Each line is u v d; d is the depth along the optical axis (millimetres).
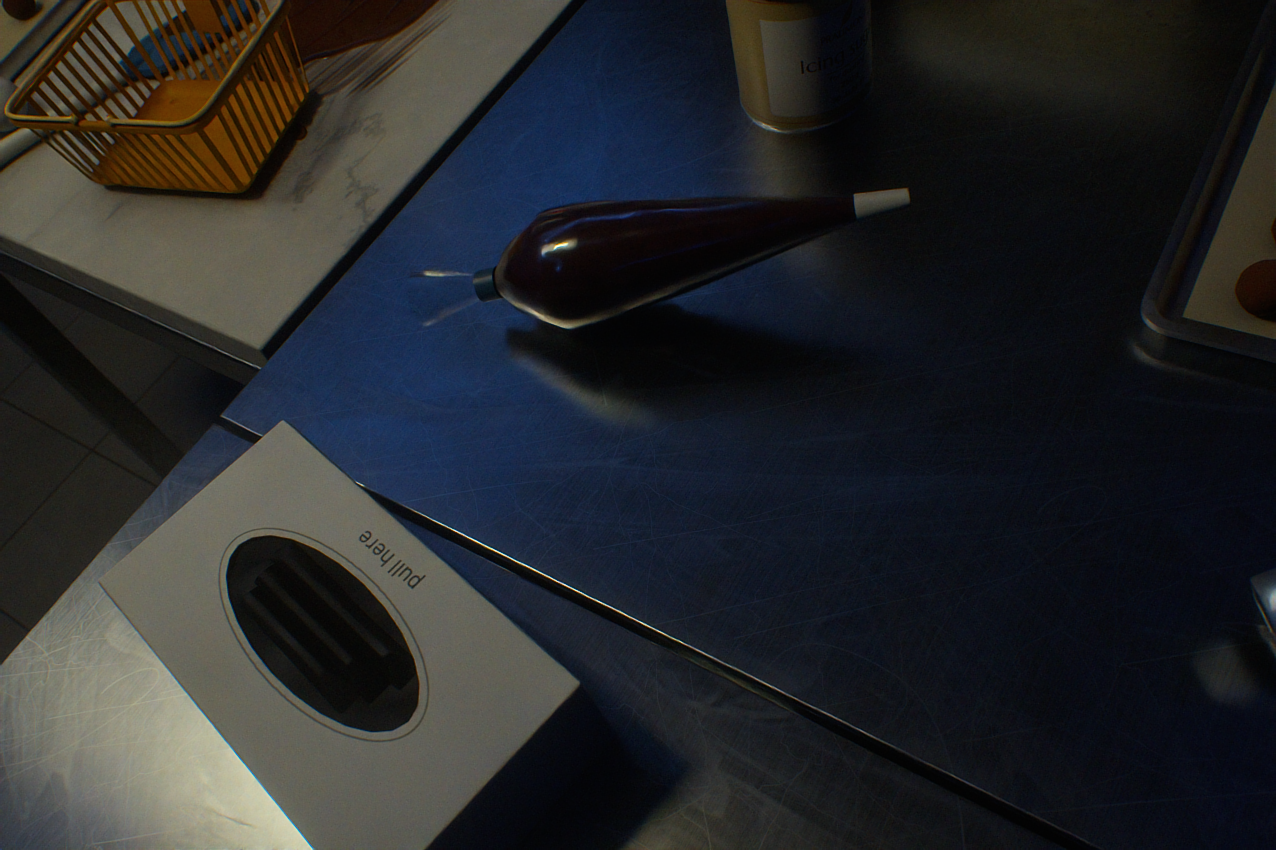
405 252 678
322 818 412
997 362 539
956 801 429
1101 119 615
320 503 497
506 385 599
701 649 487
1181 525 472
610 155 688
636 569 517
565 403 583
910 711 452
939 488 507
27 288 2212
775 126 667
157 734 523
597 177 679
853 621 479
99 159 738
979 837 419
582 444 565
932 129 640
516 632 438
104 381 1351
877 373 551
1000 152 618
